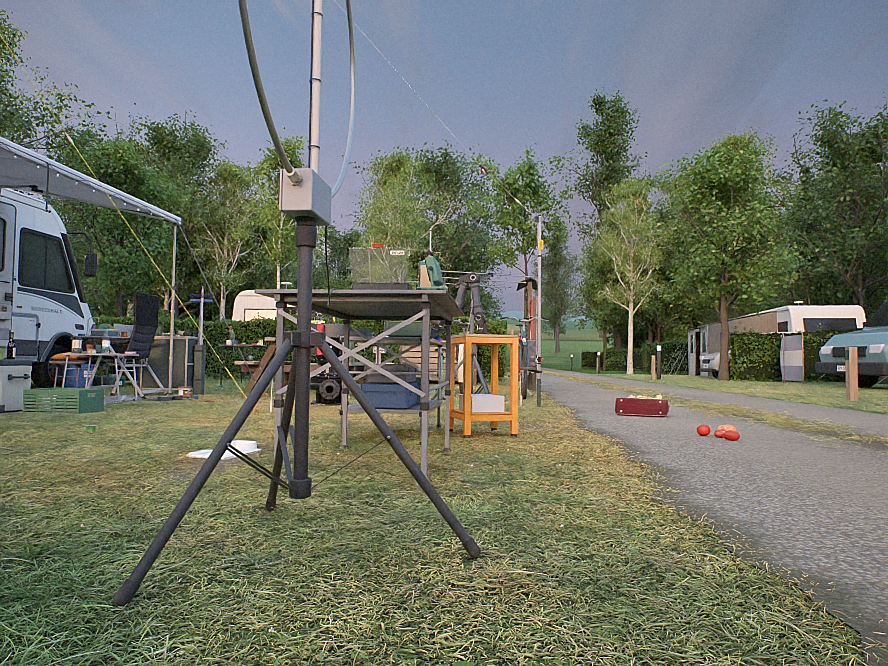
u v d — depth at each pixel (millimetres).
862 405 7168
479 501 2025
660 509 1949
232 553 1471
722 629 1082
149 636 1020
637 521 1786
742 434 4098
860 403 7725
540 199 12101
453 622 1097
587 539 1617
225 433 1330
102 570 1343
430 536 1600
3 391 4939
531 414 5421
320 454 3016
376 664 942
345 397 3208
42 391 4901
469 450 3225
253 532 1604
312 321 8580
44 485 2204
